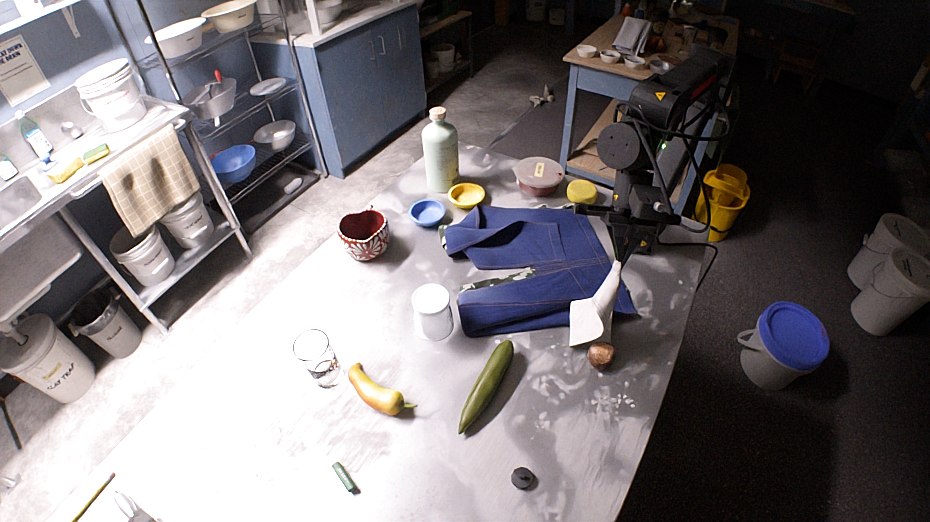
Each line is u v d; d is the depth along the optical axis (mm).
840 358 1531
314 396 674
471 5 5412
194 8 1836
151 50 1745
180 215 1780
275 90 2085
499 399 657
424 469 585
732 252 2022
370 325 769
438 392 672
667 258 838
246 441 618
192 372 708
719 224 1983
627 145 512
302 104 2335
